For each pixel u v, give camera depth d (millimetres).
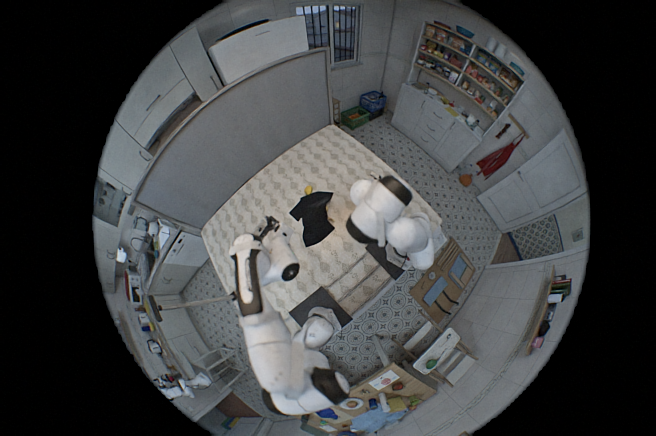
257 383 1145
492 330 741
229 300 1540
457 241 1759
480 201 1901
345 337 1458
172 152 425
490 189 1591
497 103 792
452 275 1591
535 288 516
